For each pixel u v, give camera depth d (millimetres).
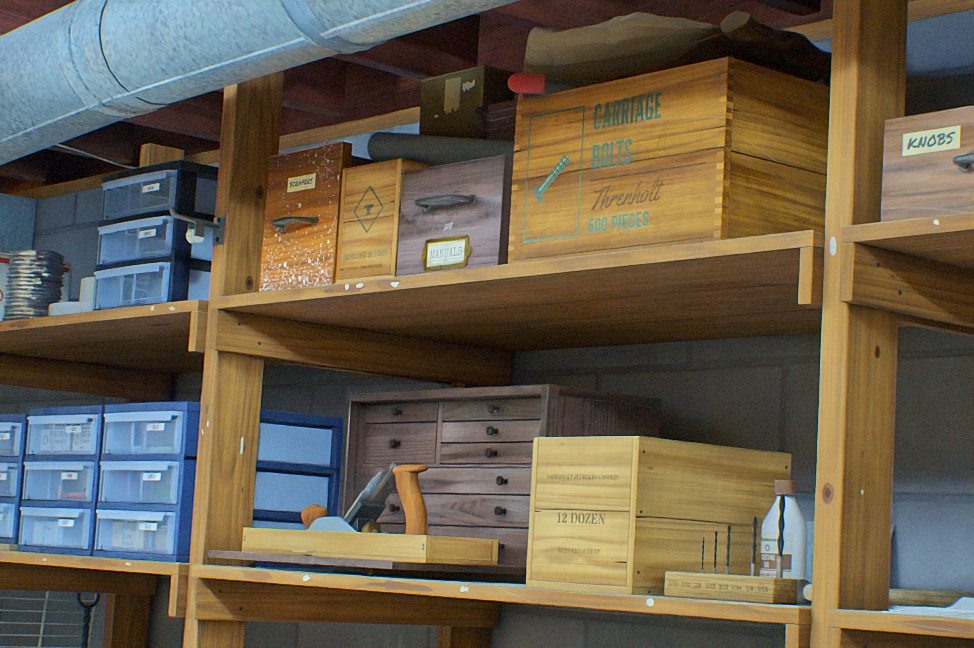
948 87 2869
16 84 2854
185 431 3185
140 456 3264
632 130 2480
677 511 2448
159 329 3456
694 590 2341
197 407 3201
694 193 2384
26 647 4165
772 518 2463
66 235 4793
